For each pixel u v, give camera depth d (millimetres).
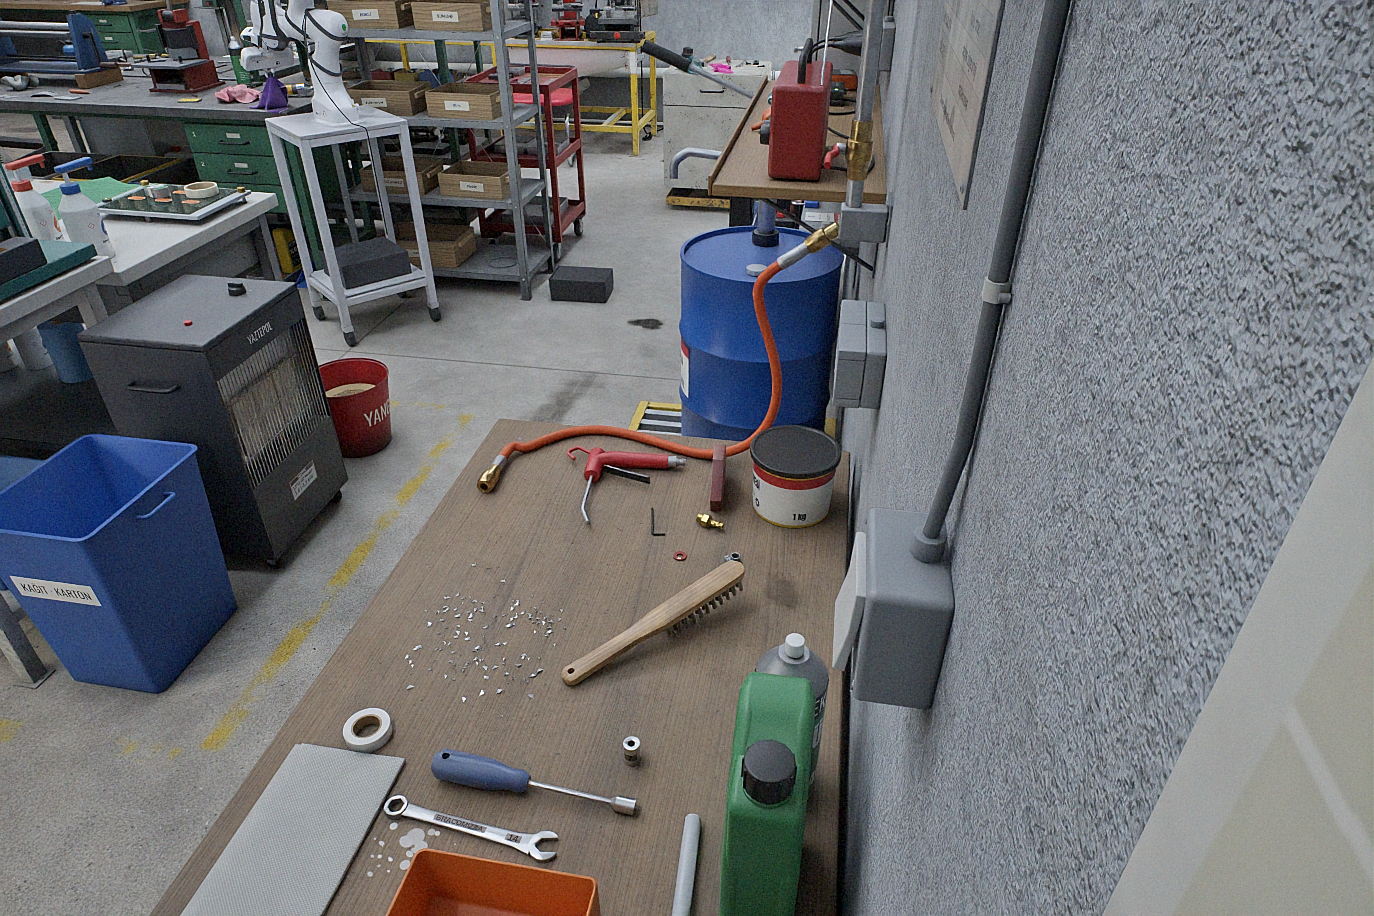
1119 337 207
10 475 2265
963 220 478
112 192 2740
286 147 3657
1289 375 131
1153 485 178
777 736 661
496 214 4551
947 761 369
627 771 878
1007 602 292
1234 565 142
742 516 1239
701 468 1343
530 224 4431
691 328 2082
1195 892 140
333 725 926
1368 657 104
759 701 674
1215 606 147
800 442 1223
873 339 961
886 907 512
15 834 1741
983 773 302
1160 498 174
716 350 2041
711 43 6637
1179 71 186
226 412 2100
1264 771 124
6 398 2838
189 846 1720
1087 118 253
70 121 4487
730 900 682
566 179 5752
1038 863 230
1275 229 139
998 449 330
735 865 657
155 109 3625
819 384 2136
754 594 1101
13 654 2014
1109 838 183
